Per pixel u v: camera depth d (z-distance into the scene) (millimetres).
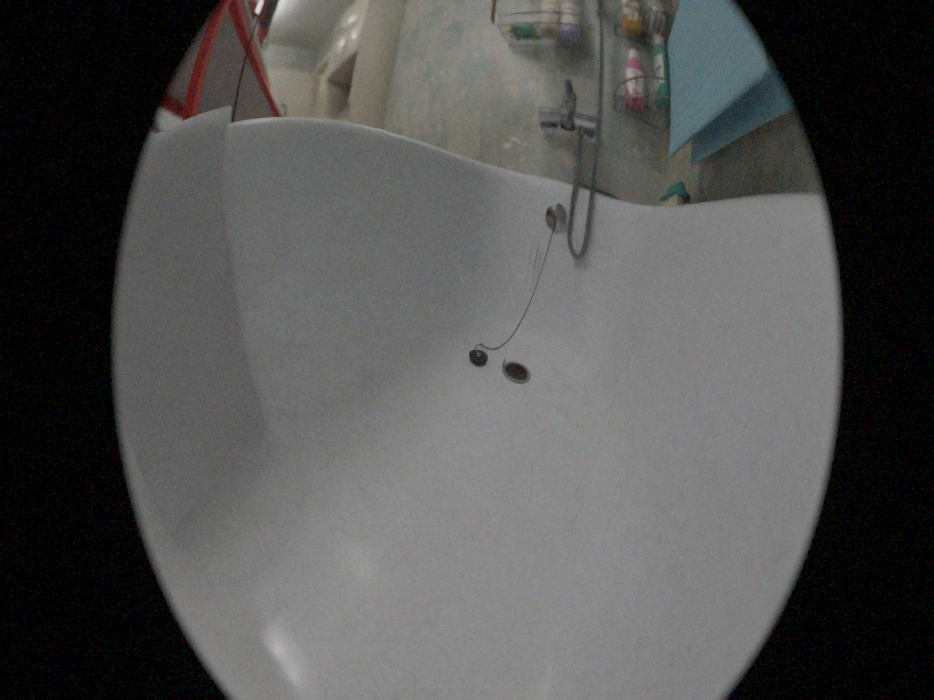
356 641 110
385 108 1162
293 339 248
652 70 296
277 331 221
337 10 793
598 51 369
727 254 112
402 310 464
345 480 254
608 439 335
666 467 161
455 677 107
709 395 123
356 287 346
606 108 445
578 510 264
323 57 1275
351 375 355
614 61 358
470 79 881
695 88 94
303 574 137
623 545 169
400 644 124
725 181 131
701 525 79
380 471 283
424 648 127
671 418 183
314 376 287
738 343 89
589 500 269
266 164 146
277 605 90
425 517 247
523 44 472
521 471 324
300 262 238
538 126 574
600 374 486
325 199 250
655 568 107
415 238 456
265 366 206
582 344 590
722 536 52
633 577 127
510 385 496
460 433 370
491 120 636
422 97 1035
